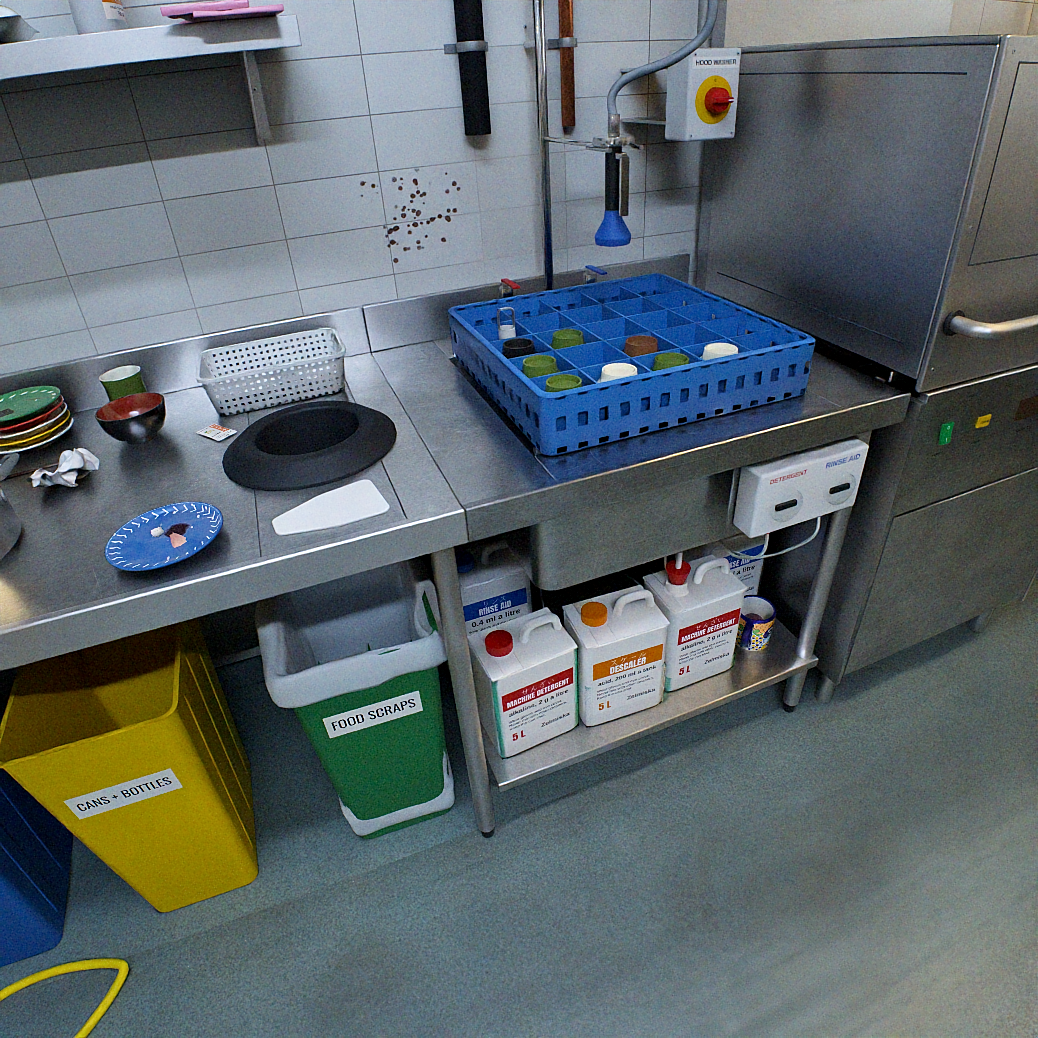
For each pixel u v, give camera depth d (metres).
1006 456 1.279
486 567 1.442
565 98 1.282
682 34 1.326
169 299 1.231
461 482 0.941
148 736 0.989
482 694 1.281
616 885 1.272
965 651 1.707
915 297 1.045
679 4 1.293
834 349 1.698
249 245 1.237
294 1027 1.088
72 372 1.210
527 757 1.309
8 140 1.013
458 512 0.870
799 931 1.173
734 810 1.387
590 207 1.449
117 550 0.823
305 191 1.226
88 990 1.138
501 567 1.439
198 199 1.166
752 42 1.309
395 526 0.848
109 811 1.046
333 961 1.178
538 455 0.993
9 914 1.099
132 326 1.230
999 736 1.482
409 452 1.024
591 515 1.095
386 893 1.282
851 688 1.636
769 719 1.577
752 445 1.010
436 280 1.407
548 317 1.292
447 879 1.301
